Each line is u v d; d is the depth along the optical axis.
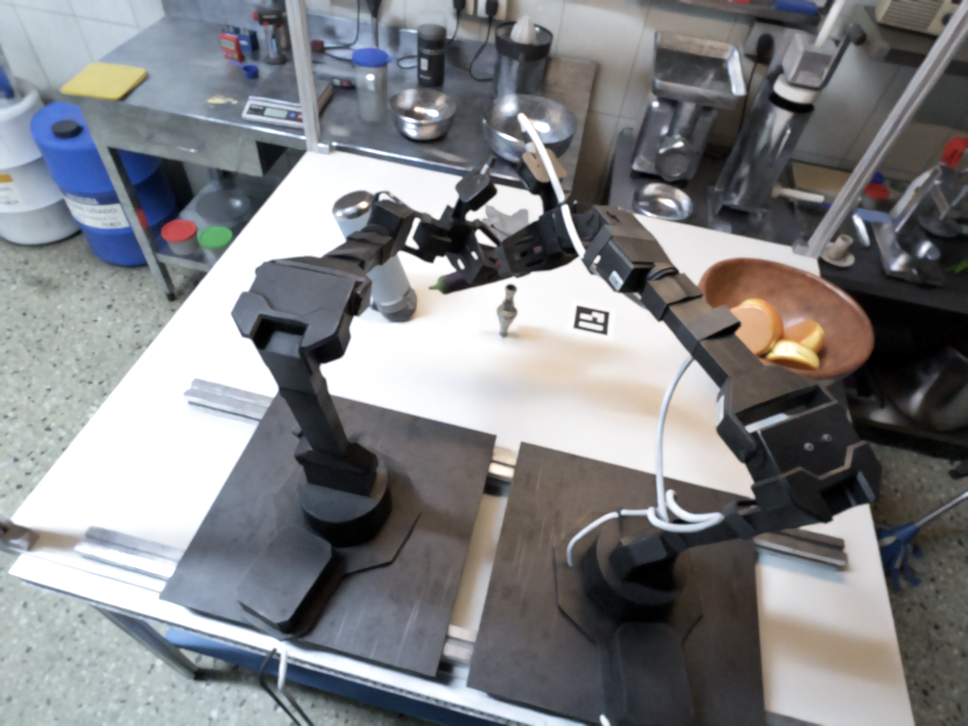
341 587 0.804
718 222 1.715
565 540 0.865
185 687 1.521
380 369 1.108
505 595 0.816
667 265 0.587
